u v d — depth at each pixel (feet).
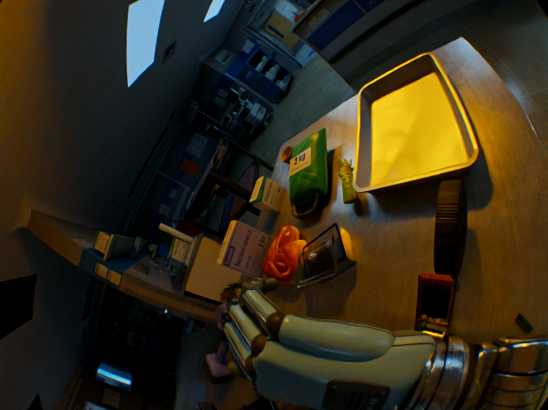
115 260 4.335
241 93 15.881
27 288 2.282
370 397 0.222
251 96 16.136
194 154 21.960
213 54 14.177
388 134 1.096
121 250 5.516
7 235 1.438
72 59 2.055
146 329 13.614
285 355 0.319
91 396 4.928
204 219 21.531
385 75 1.128
